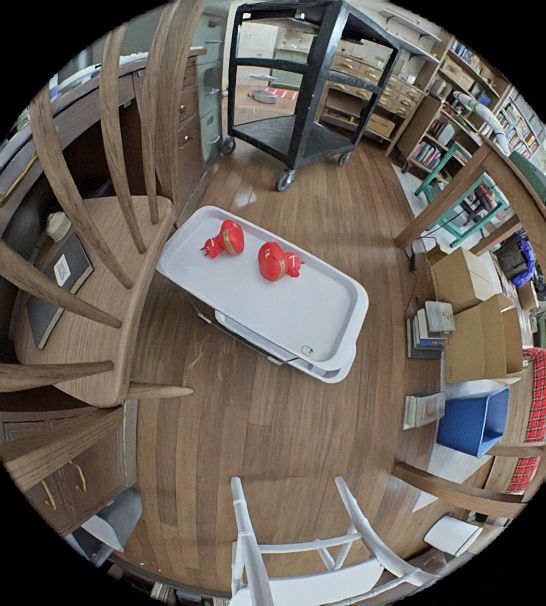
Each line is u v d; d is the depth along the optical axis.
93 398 0.172
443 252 0.866
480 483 0.482
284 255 0.352
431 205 0.660
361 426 0.632
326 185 1.036
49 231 0.194
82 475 0.154
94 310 0.142
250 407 0.609
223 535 0.384
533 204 0.145
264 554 0.353
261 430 0.587
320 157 0.875
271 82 1.892
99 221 0.259
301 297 0.404
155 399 0.559
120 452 0.377
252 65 0.414
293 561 0.337
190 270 0.387
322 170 1.087
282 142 0.837
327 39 0.190
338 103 1.110
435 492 0.304
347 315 0.399
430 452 0.606
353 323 0.371
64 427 0.082
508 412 0.657
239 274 0.401
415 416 0.610
